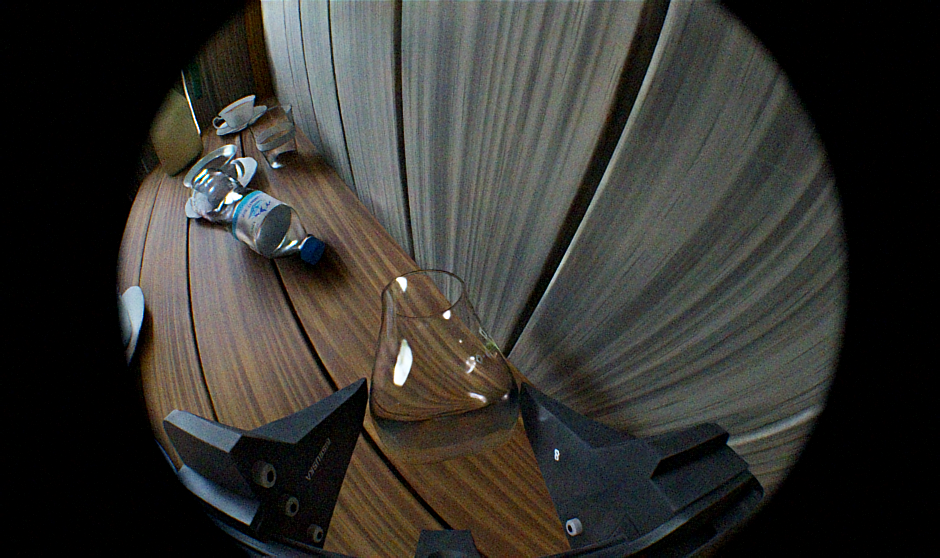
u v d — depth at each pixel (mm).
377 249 282
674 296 86
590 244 106
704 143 54
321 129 315
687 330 88
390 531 138
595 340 134
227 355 190
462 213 167
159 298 198
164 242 246
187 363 171
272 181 336
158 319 183
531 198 118
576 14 56
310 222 295
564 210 108
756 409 69
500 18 73
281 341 210
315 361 208
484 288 197
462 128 125
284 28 247
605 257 104
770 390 62
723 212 59
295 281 248
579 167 92
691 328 86
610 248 100
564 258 123
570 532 61
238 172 334
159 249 238
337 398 86
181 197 306
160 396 138
